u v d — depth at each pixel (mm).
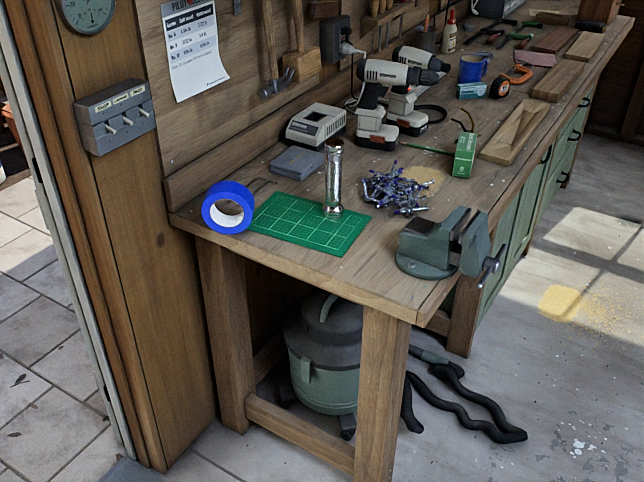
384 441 1626
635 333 2450
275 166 1656
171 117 1428
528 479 1925
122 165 1360
